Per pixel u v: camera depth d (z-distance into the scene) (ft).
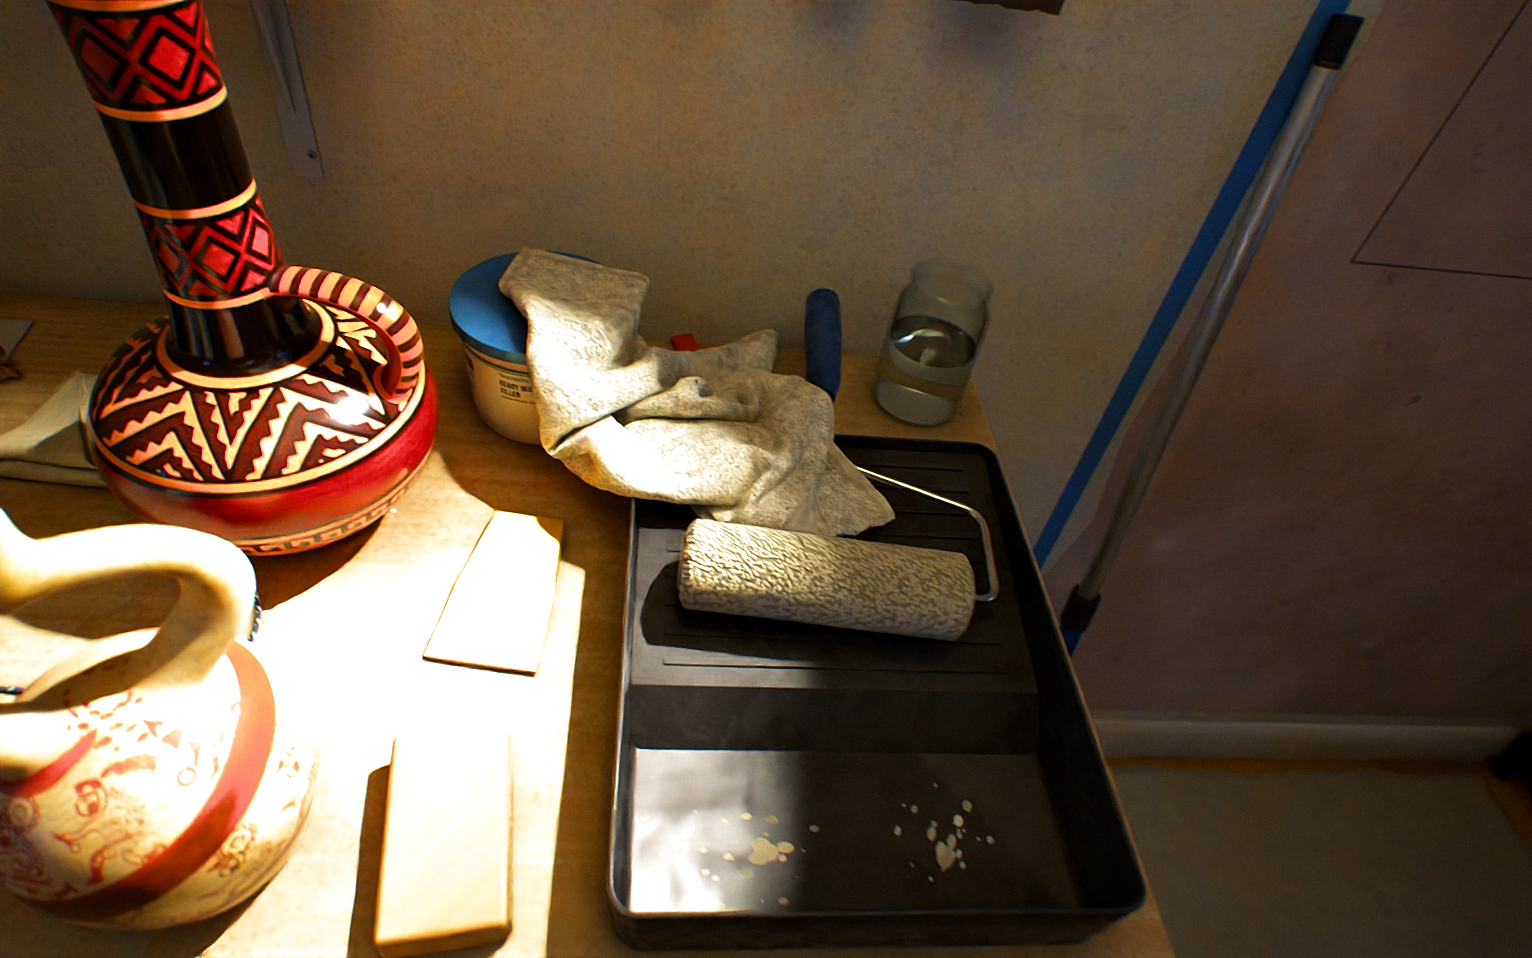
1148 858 4.445
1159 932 1.629
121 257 2.478
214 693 1.281
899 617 1.778
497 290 2.221
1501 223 2.613
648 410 2.073
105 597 1.834
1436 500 3.482
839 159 2.389
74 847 1.160
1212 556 3.656
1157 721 4.655
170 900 1.237
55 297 2.471
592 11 2.098
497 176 2.371
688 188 2.424
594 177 2.388
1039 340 2.855
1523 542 3.703
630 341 2.209
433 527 2.073
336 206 2.406
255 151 2.289
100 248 2.456
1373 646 4.210
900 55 2.207
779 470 1.912
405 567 1.983
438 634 1.856
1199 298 2.773
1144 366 2.953
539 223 2.474
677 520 1.989
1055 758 1.777
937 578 1.779
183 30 1.323
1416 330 2.878
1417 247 2.655
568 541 2.095
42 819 1.156
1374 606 3.975
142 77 1.322
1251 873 4.459
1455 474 3.381
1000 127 2.351
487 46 2.141
